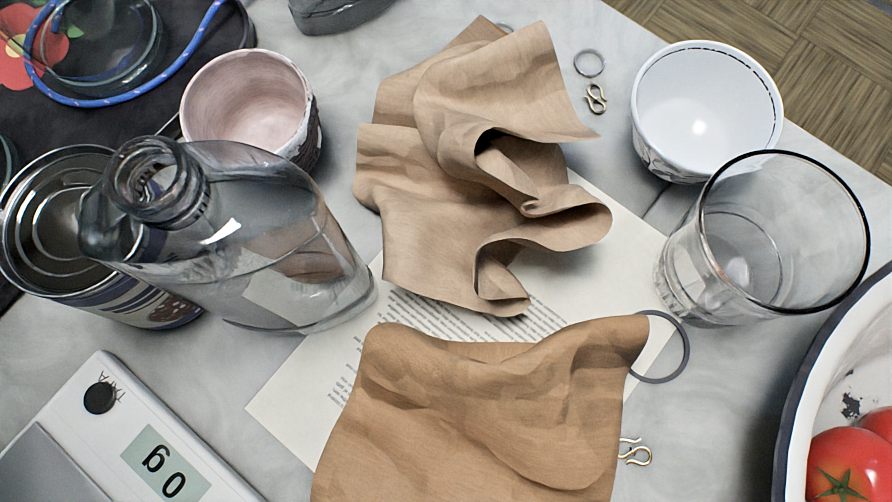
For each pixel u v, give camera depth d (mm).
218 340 361
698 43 346
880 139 1321
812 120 1336
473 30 392
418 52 418
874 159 1307
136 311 314
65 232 284
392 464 328
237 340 361
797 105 1348
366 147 362
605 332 305
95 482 321
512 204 369
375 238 379
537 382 293
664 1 1434
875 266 369
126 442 328
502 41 330
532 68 337
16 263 278
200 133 349
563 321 361
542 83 345
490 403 298
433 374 303
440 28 423
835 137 1324
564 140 327
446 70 334
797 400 265
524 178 314
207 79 349
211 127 362
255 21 427
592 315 362
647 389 349
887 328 317
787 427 262
